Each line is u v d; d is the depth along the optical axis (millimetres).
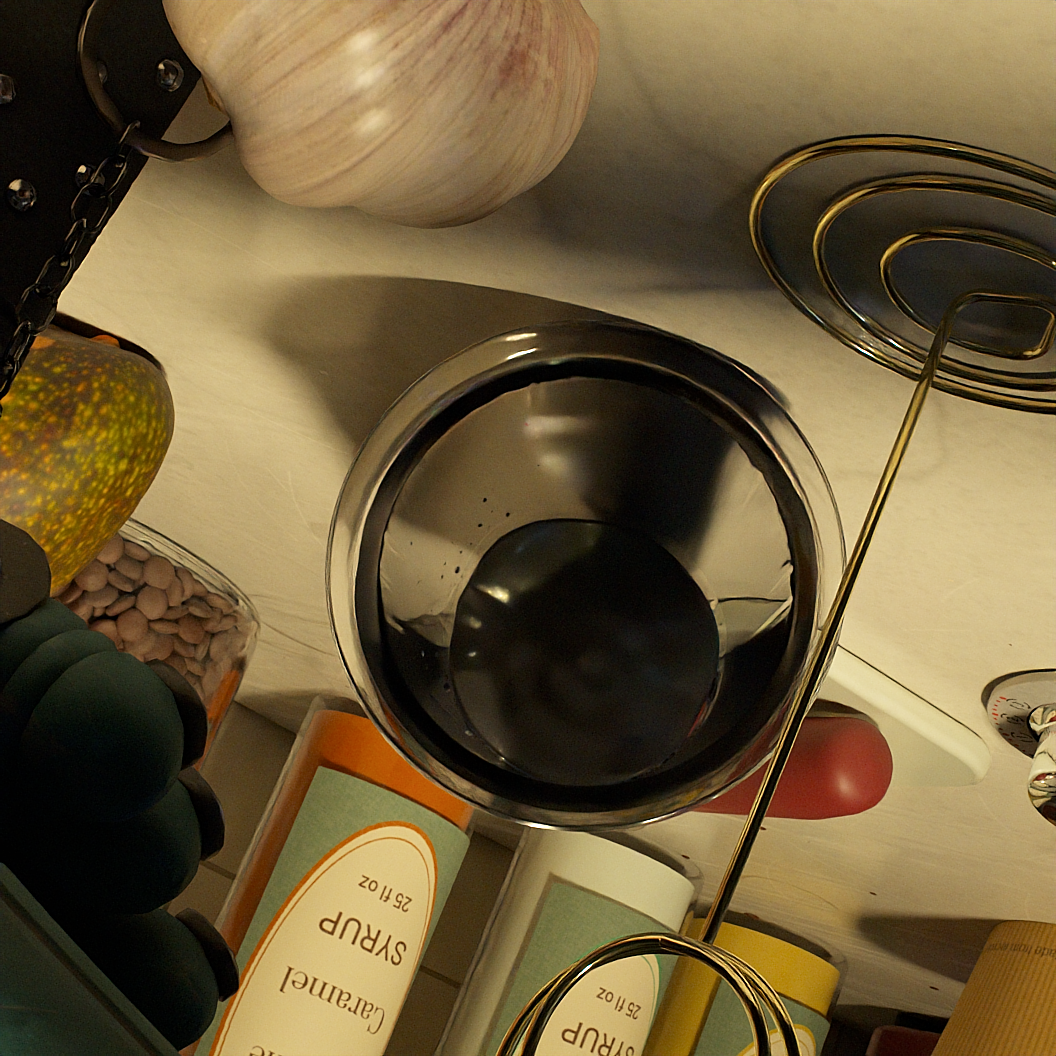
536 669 384
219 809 159
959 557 349
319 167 189
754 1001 218
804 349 299
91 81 241
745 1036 723
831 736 421
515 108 193
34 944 105
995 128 226
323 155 188
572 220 289
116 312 402
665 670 383
